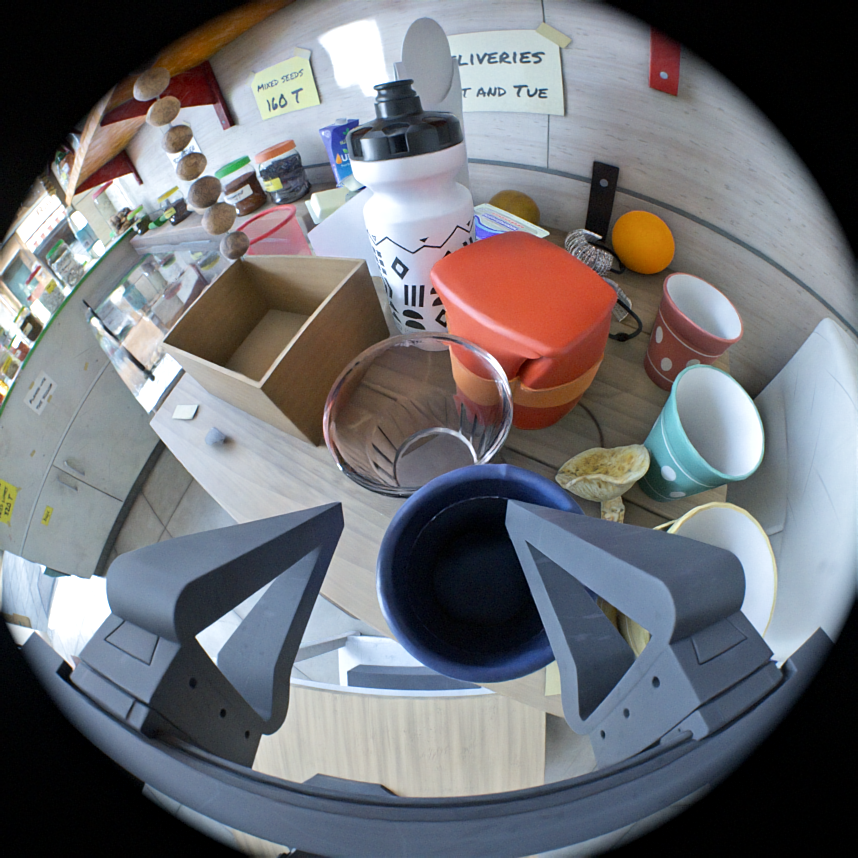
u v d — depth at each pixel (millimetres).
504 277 160
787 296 201
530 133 259
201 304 258
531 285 155
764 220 163
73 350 750
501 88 217
